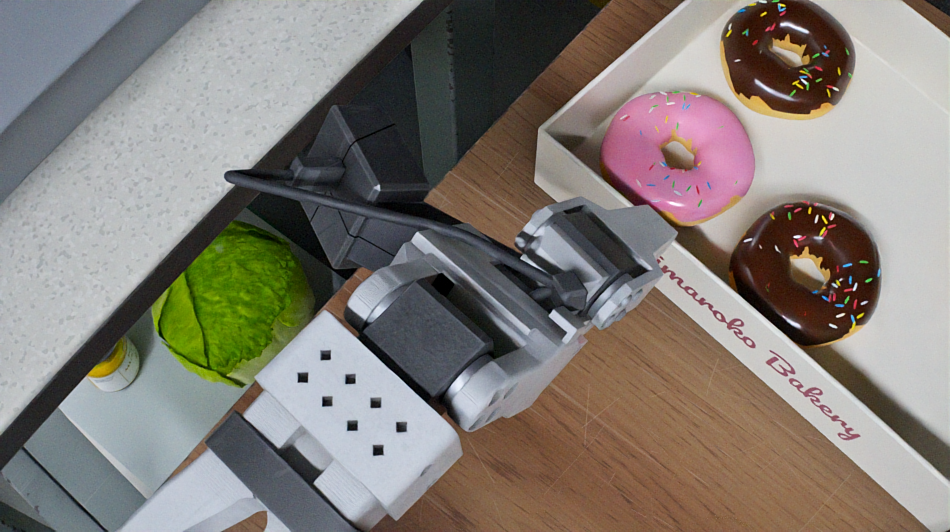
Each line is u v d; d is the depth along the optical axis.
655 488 0.578
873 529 0.566
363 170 0.371
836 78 0.645
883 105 0.673
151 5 0.524
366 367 0.309
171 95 0.540
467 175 0.656
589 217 0.414
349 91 0.562
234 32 0.555
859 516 0.569
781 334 0.550
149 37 0.538
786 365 0.566
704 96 0.641
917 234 0.635
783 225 0.603
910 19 0.641
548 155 0.611
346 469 0.303
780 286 0.586
